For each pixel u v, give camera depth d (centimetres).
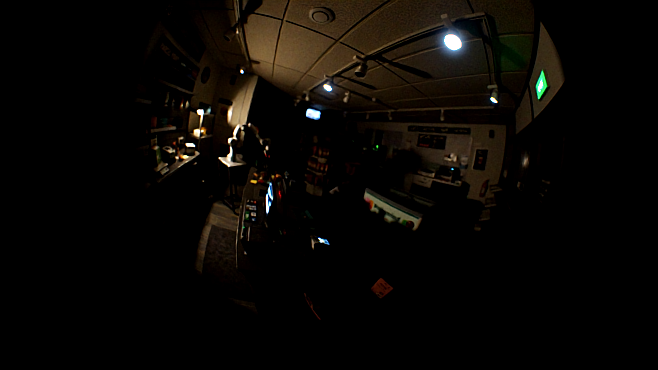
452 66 110.2
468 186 251.9
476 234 104.6
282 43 133.9
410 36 90.0
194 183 80.4
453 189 246.0
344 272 41.6
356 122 802.1
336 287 37.6
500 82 83.9
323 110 629.4
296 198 131.3
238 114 236.4
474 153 267.8
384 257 120.8
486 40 52.7
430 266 78.7
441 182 283.0
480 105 165.0
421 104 263.6
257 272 20.7
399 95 246.3
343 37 118.5
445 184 270.9
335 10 81.5
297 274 32.9
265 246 38.9
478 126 271.4
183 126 85.9
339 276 47.4
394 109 345.1
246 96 246.3
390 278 73.3
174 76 45.2
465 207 231.1
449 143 349.2
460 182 262.9
